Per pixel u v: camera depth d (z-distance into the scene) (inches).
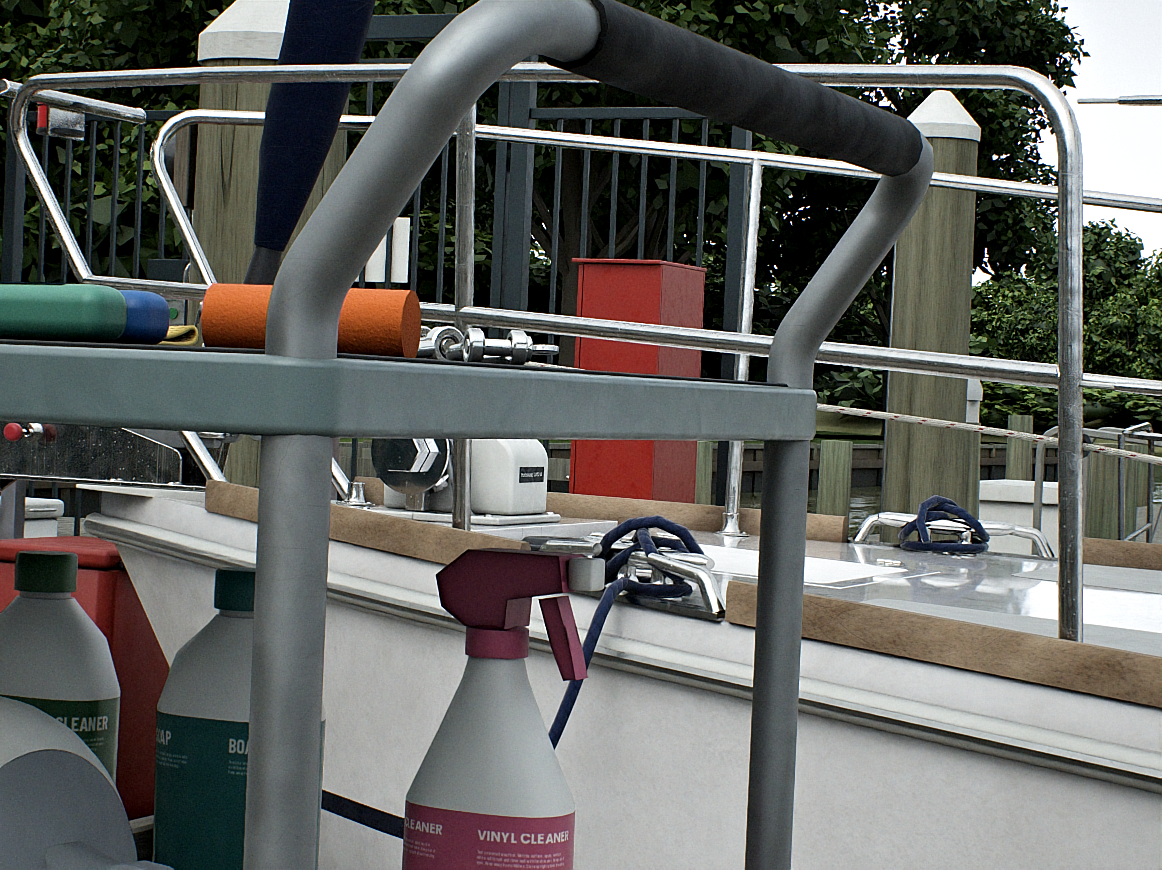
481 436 39.23
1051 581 156.11
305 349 34.80
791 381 53.44
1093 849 100.22
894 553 168.35
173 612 160.79
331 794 144.21
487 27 34.09
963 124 361.59
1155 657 98.81
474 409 38.85
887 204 52.48
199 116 175.88
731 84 40.64
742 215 321.21
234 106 191.90
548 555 50.78
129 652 201.61
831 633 111.01
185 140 197.37
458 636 131.26
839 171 173.38
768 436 51.07
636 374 45.89
